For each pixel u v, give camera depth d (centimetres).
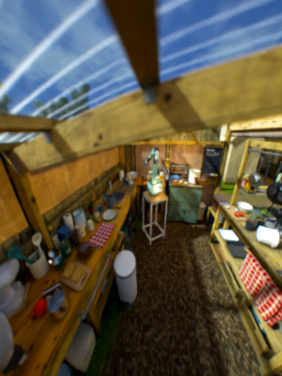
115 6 10.9
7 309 58.6
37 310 58.8
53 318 58.5
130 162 298.8
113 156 263.1
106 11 11.2
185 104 30.9
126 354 97.2
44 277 80.8
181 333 107.2
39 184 95.5
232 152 386.6
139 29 14.2
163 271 168.2
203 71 27.1
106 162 229.6
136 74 25.2
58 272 84.8
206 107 29.6
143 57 19.9
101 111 38.7
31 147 55.7
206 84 27.8
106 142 42.1
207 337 102.3
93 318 94.1
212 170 239.7
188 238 220.8
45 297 66.9
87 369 89.4
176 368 88.1
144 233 242.9
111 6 10.8
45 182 101.3
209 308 122.3
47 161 55.2
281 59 21.7
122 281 114.6
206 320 113.5
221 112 28.8
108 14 11.5
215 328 107.1
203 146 231.4
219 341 98.7
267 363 75.2
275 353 71.6
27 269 83.2
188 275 158.8
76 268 84.9
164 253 196.3
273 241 92.1
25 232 82.1
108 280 138.3
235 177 409.8
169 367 89.0
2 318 39.6
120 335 108.9
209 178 254.9
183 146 250.4
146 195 203.2
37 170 93.1
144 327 113.8
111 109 37.5
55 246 100.6
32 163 59.7
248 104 26.3
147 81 29.2
